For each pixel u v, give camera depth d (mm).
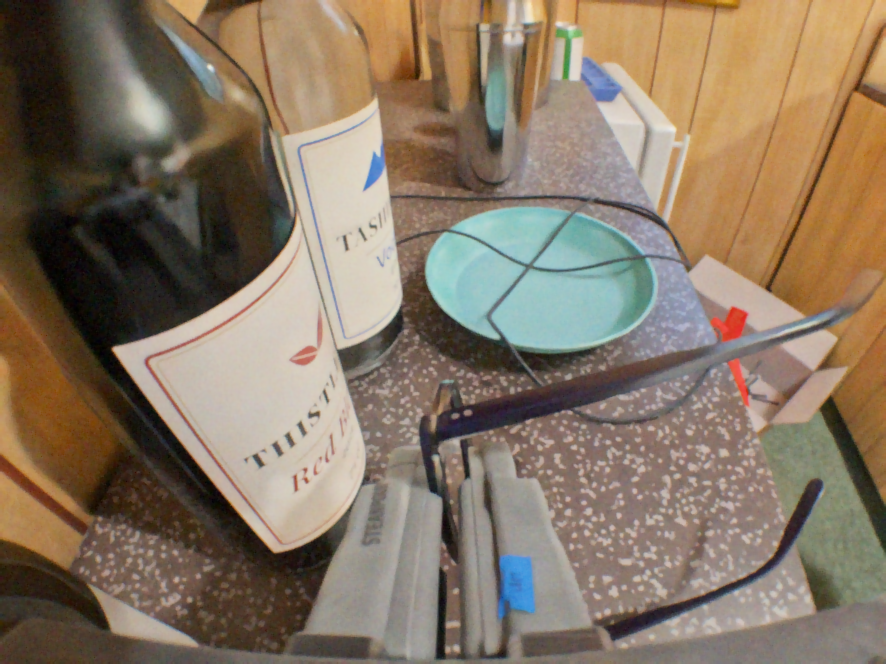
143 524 204
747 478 204
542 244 346
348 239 205
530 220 348
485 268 328
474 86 348
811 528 996
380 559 69
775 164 1268
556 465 220
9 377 173
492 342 282
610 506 202
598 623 166
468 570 67
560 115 565
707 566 177
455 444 89
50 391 197
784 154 1241
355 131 181
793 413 1036
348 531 79
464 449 136
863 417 1049
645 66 1144
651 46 1104
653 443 224
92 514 221
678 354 88
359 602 59
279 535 153
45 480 191
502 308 296
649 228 366
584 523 197
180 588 182
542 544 71
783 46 1032
